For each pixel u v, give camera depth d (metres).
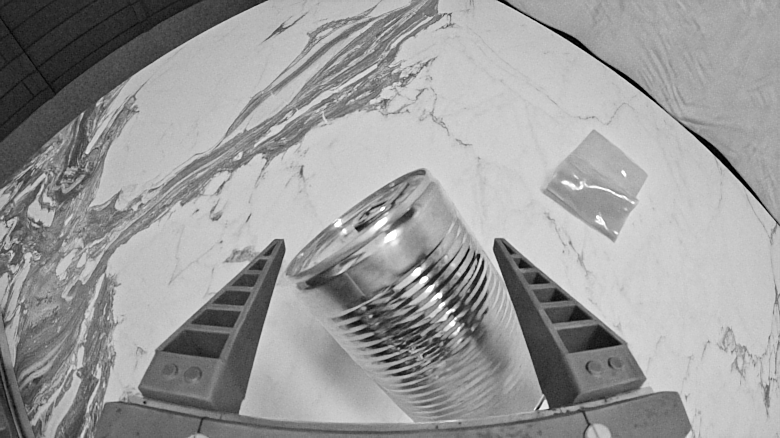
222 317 0.096
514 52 0.591
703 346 0.338
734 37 0.355
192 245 0.398
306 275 0.117
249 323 0.095
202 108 0.510
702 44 0.414
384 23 0.622
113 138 0.484
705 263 0.396
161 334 0.343
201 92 0.529
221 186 0.439
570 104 0.530
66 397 0.290
